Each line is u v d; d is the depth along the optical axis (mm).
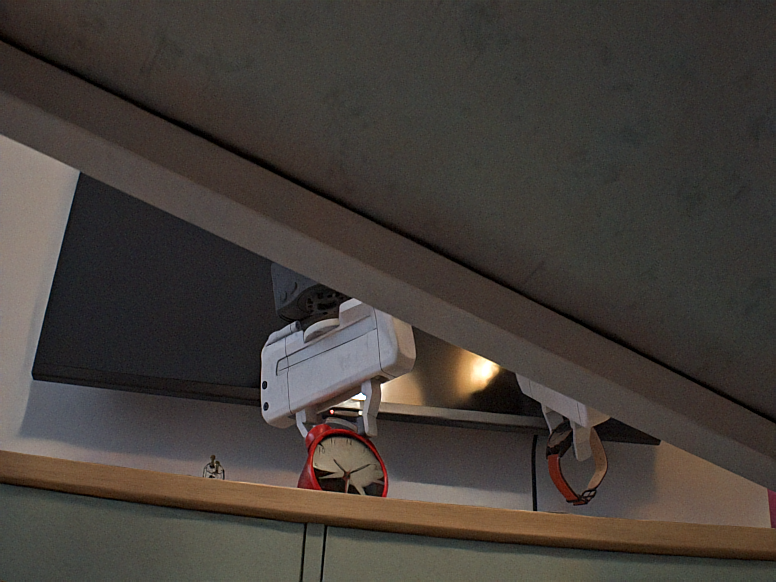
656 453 1616
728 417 903
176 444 1574
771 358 873
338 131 725
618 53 661
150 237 1660
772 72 661
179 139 721
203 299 1610
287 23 662
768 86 669
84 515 1012
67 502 1018
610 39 654
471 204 768
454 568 1013
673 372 889
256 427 1597
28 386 1604
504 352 823
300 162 749
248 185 736
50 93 681
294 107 712
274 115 718
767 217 755
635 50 659
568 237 785
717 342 863
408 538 1025
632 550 1032
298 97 706
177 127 725
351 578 1001
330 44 672
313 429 1157
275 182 750
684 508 1573
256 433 1593
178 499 1019
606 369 847
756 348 865
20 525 1001
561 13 643
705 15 634
